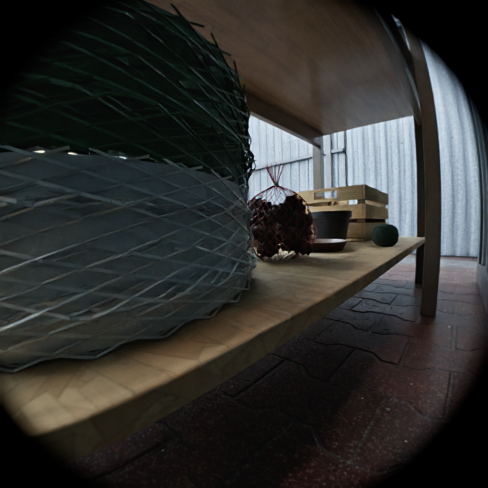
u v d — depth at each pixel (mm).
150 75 145
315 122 1210
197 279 175
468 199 1715
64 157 121
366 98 940
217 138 200
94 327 133
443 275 1203
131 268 144
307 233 495
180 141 165
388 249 613
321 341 591
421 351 500
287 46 648
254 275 344
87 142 126
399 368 448
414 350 508
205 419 351
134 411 99
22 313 111
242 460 277
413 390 376
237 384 438
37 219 115
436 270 666
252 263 263
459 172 1730
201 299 188
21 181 110
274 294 247
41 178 112
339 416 342
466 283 1012
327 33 584
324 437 305
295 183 2864
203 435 319
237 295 248
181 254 168
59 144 119
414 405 340
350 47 635
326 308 237
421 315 706
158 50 147
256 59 712
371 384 410
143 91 143
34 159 113
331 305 246
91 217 125
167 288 162
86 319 119
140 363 125
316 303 222
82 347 130
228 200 210
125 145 139
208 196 192
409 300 854
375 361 483
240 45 645
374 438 291
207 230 190
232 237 209
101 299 134
